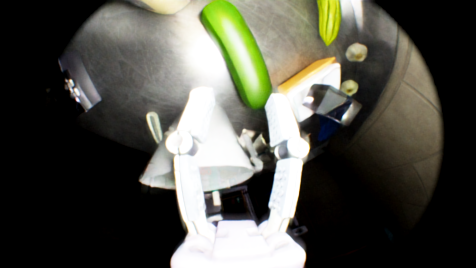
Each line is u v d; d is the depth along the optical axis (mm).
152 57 74
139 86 94
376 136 199
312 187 1167
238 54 76
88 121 80
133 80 84
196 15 51
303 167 1379
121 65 61
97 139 764
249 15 61
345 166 583
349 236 503
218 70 116
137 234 863
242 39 64
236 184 1630
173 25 53
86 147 519
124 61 60
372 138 223
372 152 247
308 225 922
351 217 638
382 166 199
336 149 614
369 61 86
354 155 402
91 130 94
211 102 56
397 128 103
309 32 80
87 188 596
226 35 60
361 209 467
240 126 220
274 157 286
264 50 103
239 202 1460
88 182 667
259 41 92
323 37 76
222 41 66
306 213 1011
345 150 485
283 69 132
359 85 161
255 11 57
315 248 662
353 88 149
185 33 66
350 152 434
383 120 146
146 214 1303
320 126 324
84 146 488
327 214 859
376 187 253
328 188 1023
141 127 146
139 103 113
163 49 72
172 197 2051
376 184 252
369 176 306
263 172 631
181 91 125
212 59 102
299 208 1127
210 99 53
